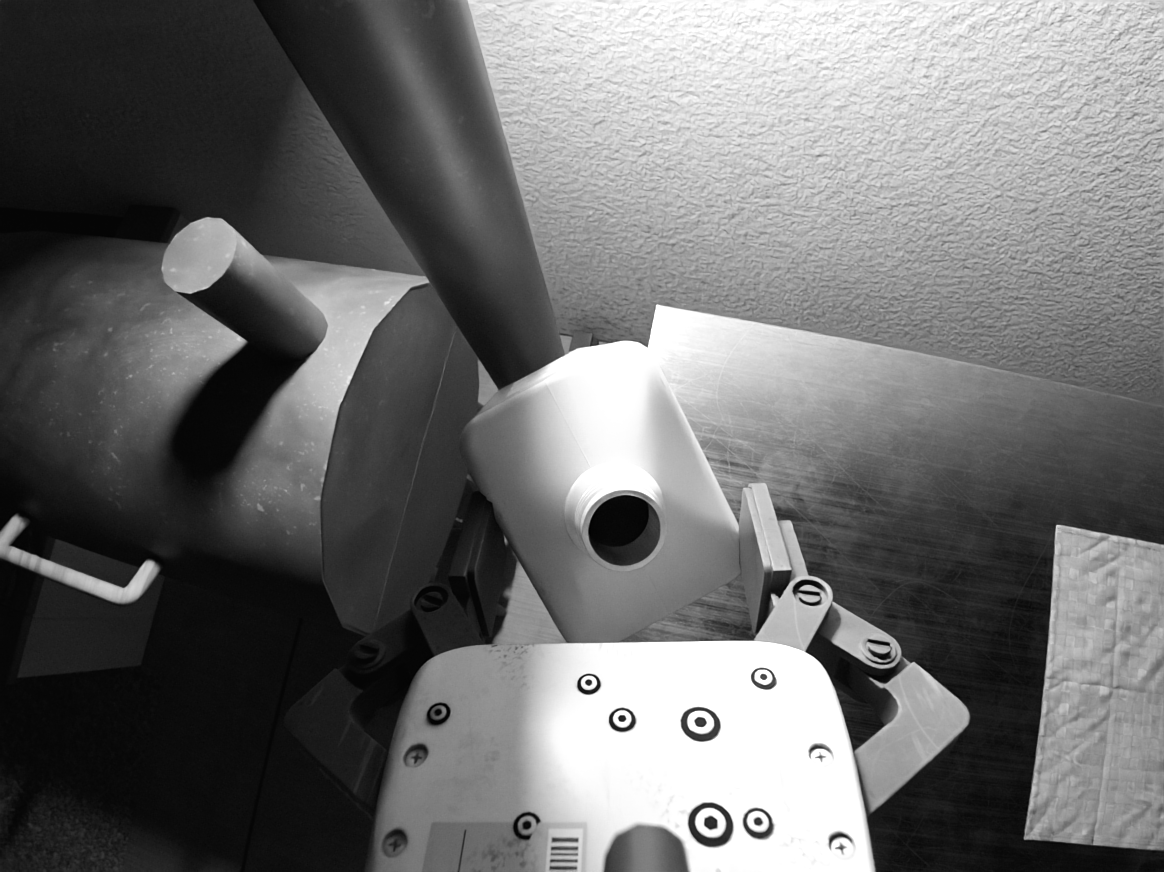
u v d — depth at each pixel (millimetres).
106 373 522
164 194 1276
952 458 612
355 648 160
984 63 596
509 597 1461
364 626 618
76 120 1026
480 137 272
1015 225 831
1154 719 526
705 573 207
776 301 1224
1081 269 878
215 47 803
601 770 115
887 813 529
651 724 123
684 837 103
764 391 644
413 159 260
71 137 1087
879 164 793
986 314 1078
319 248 1415
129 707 1442
